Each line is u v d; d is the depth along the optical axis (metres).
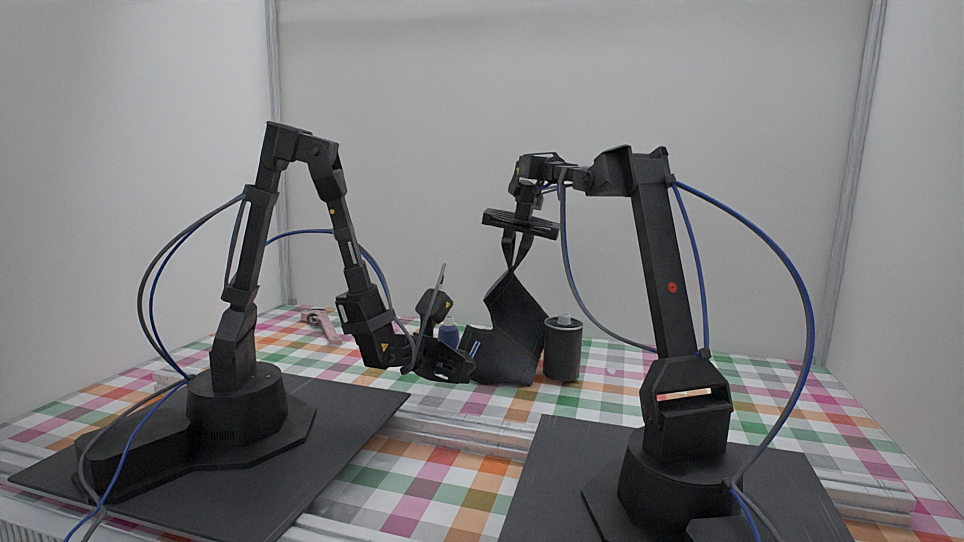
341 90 1.354
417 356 0.778
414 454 0.783
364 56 1.318
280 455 0.691
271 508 0.587
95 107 0.937
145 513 0.571
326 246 1.461
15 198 0.823
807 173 1.103
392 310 0.741
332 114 1.375
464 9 1.228
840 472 0.758
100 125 0.950
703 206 1.173
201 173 1.190
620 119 1.184
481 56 1.239
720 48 1.100
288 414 0.781
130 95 1.002
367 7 1.290
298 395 0.862
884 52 0.987
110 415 0.867
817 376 1.101
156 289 1.098
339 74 1.347
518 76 1.226
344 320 0.747
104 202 0.970
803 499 0.624
